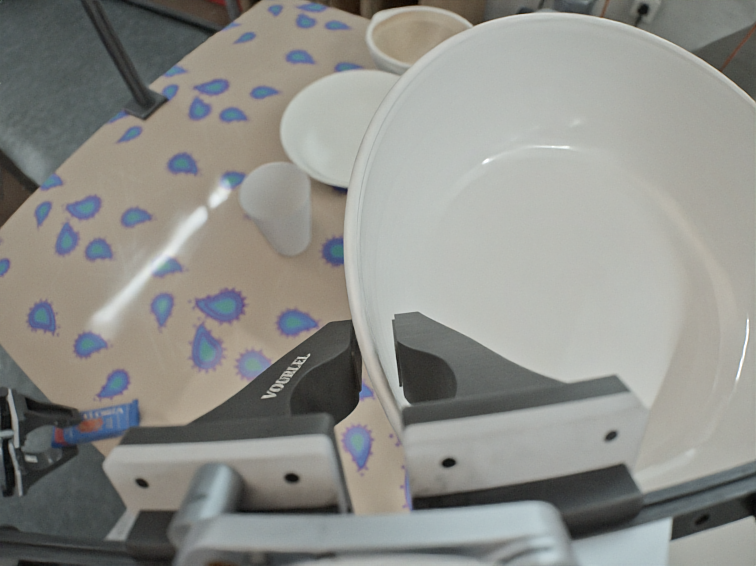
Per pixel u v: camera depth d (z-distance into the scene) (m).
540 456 0.067
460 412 0.070
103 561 0.065
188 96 0.674
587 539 0.061
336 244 0.545
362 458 0.433
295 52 0.722
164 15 2.093
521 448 0.066
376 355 0.122
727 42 1.156
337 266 0.532
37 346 0.480
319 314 0.504
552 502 0.064
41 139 1.685
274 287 0.519
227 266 0.531
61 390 0.457
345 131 0.614
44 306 0.504
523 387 0.088
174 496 0.069
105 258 0.536
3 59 2.009
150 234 0.552
